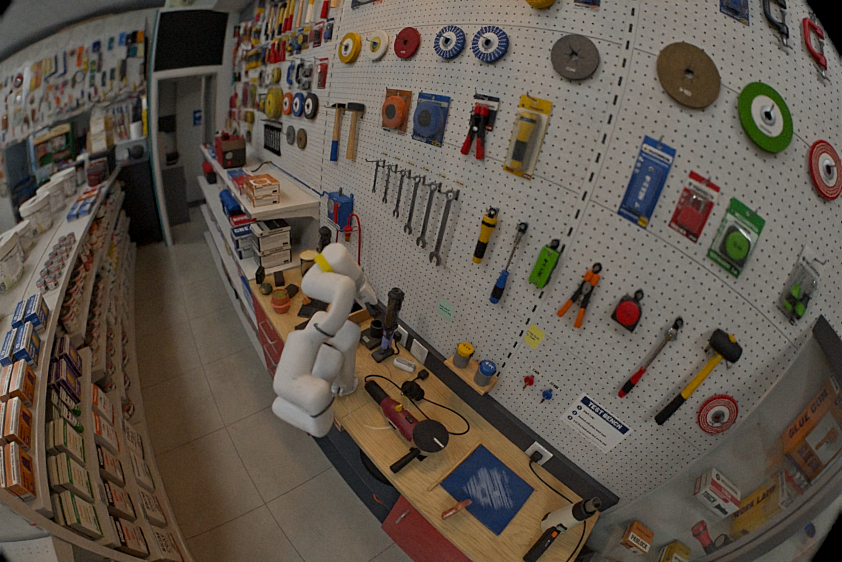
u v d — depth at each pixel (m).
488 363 0.927
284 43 1.404
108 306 1.395
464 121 0.793
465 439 0.970
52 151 2.286
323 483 1.463
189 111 3.464
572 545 0.627
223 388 1.815
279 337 1.268
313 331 0.648
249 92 2.036
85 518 0.297
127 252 2.389
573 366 0.758
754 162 0.275
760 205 0.291
